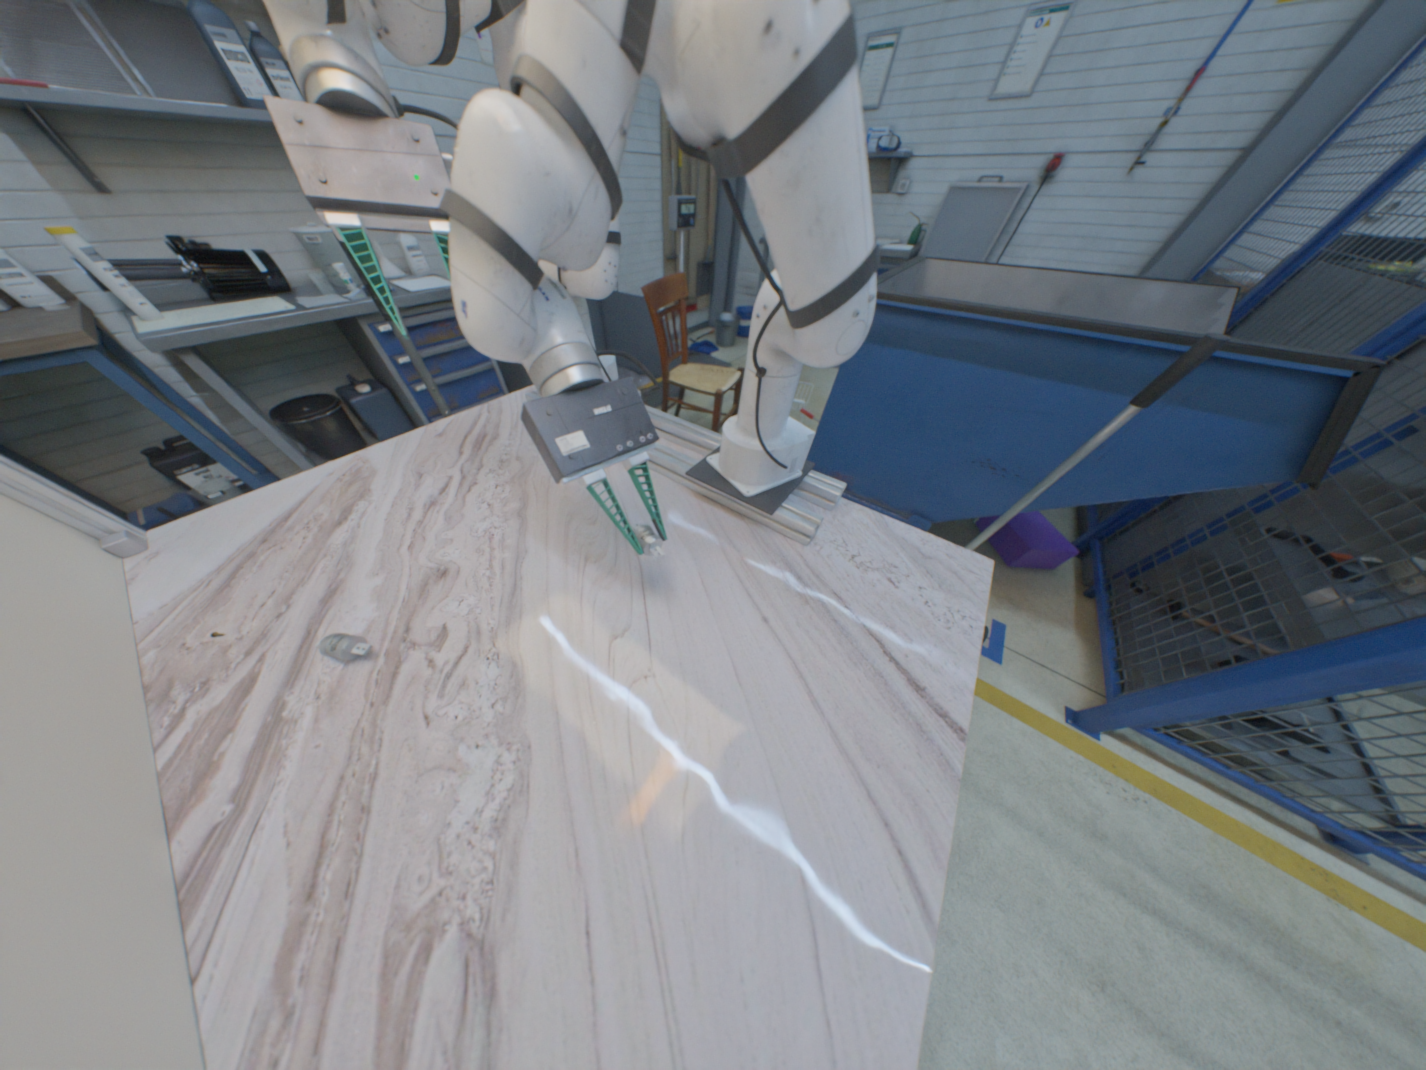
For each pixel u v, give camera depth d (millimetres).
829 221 235
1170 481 781
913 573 482
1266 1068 653
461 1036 218
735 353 3394
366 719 345
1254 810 926
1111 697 1017
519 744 331
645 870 271
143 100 983
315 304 1260
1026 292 1216
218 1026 220
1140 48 1762
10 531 382
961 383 910
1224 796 946
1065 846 871
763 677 379
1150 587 1310
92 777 273
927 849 281
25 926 198
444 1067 210
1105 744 1032
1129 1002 705
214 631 411
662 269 3088
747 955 242
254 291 1354
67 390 1225
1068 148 2049
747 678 378
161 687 365
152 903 246
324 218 319
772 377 424
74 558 423
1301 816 838
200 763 318
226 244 1333
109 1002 200
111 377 1004
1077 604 1379
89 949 209
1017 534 1478
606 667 385
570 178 242
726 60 183
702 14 183
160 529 529
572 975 235
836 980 235
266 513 557
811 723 347
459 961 239
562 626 420
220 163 1247
